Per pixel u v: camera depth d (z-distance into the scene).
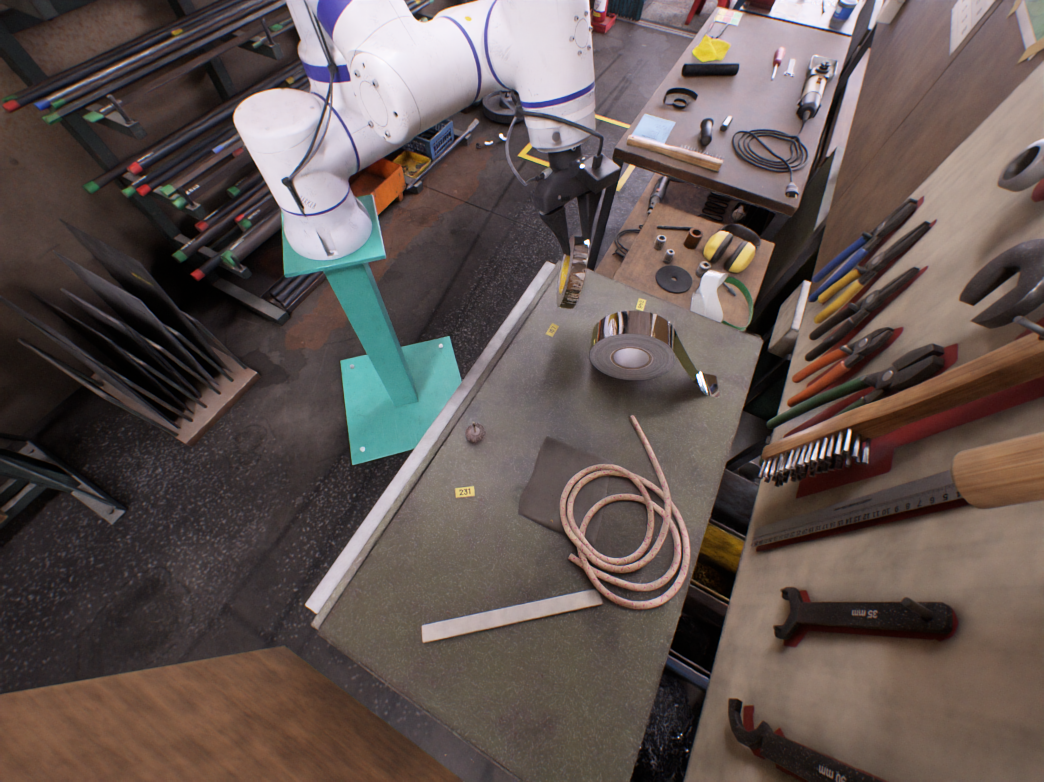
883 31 1.194
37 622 1.358
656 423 0.765
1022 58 0.463
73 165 1.459
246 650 1.332
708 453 0.739
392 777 0.381
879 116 0.859
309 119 0.750
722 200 2.164
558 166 0.598
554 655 0.587
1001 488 0.185
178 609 1.384
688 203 2.154
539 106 0.525
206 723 0.300
